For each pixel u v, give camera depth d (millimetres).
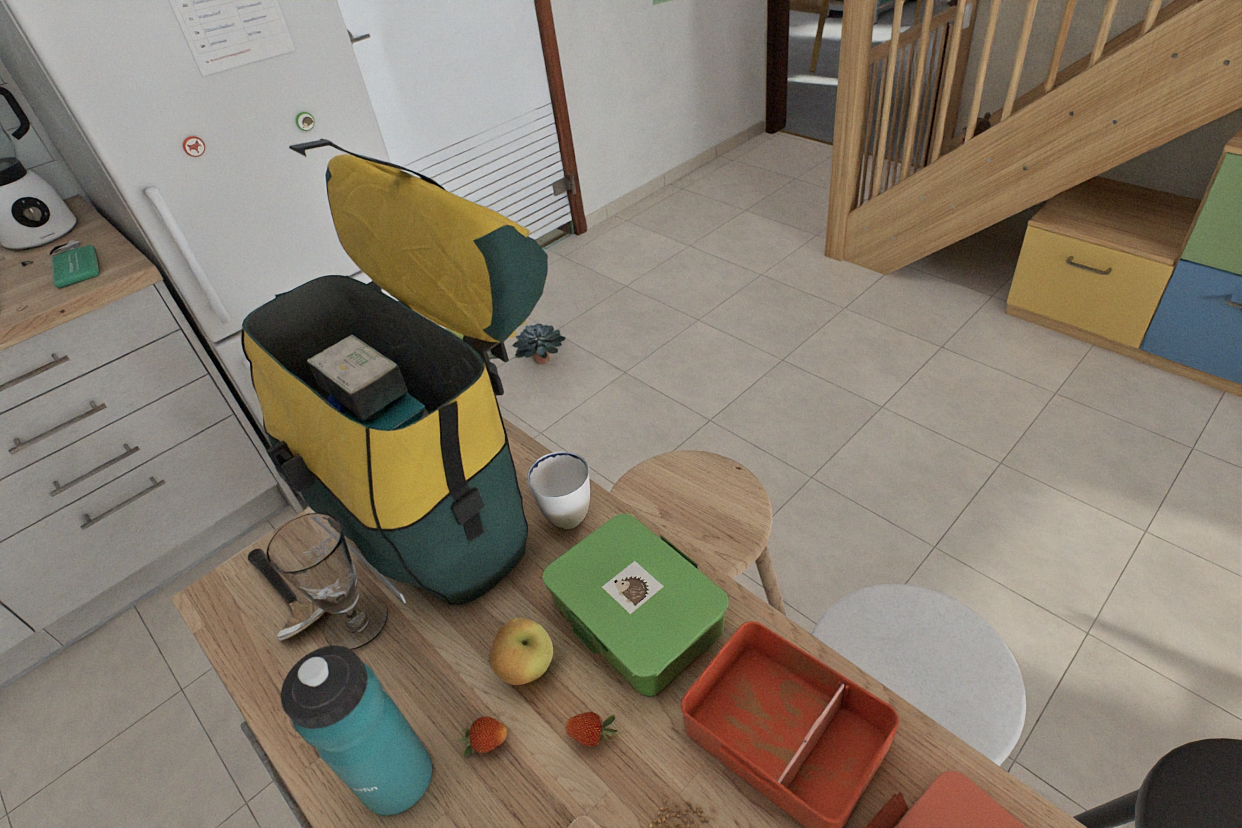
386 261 818
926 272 2981
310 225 1866
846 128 2735
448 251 721
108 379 1740
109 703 1860
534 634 808
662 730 774
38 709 1864
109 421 1779
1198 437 2202
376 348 953
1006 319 2708
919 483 2168
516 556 929
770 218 3421
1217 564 1878
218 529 2179
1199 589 1831
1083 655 1731
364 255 849
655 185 3700
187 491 1994
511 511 842
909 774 719
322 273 1943
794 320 2818
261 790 1665
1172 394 2346
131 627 2028
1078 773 1541
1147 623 1776
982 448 2247
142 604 2083
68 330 1640
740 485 1375
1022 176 2394
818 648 828
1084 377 2441
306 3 1651
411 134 2671
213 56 1563
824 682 769
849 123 2716
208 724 1795
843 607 1164
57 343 1635
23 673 1940
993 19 2217
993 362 2537
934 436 2303
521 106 2960
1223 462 2122
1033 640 1771
